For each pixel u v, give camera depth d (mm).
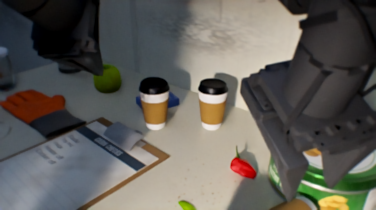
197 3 799
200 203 537
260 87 315
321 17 214
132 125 749
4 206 518
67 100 854
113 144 672
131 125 749
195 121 768
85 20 373
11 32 1481
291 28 677
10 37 1506
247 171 587
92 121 754
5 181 570
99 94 888
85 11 375
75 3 359
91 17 376
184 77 917
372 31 205
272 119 299
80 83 949
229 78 821
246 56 767
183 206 524
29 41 1405
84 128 725
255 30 729
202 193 557
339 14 200
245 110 820
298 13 268
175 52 903
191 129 737
